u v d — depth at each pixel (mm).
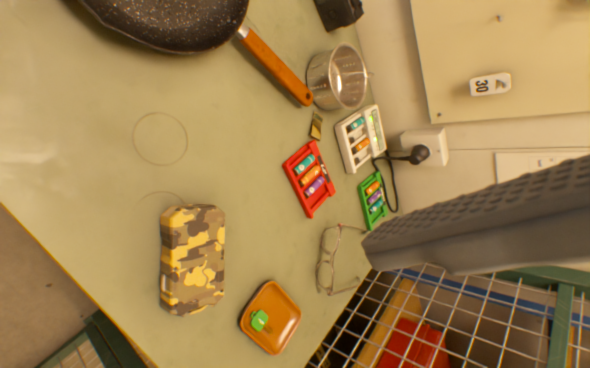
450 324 971
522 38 459
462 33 503
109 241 321
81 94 296
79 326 1049
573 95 460
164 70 351
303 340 555
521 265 65
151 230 351
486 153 601
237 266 441
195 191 387
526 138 543
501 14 459
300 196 511
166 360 373
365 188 657
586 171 56
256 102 448
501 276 682
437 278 828
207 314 410
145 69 336
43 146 278
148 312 354
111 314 326
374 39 612
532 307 675
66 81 287
